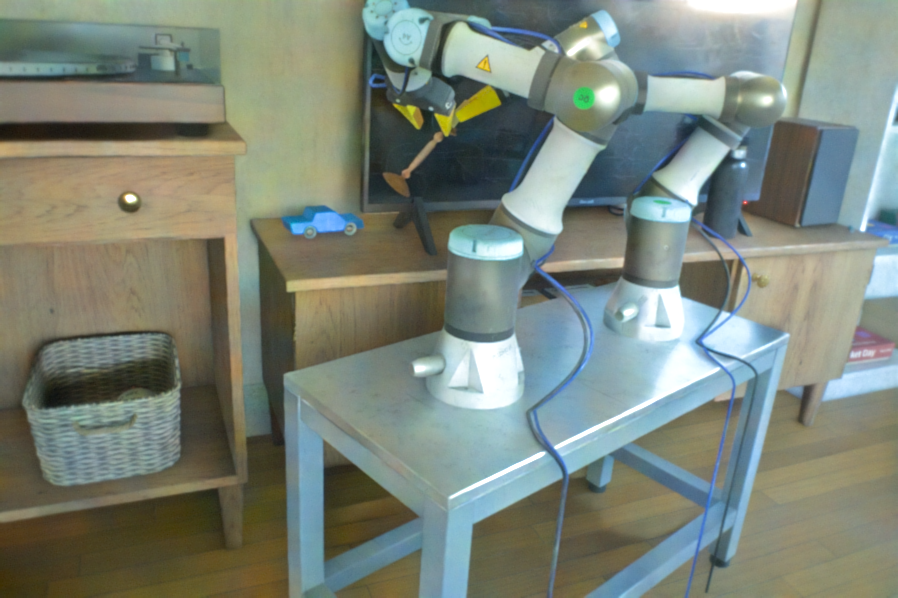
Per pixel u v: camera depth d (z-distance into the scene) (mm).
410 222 1526
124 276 1395
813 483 1625
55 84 923
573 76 779
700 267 1640
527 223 933
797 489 1598
